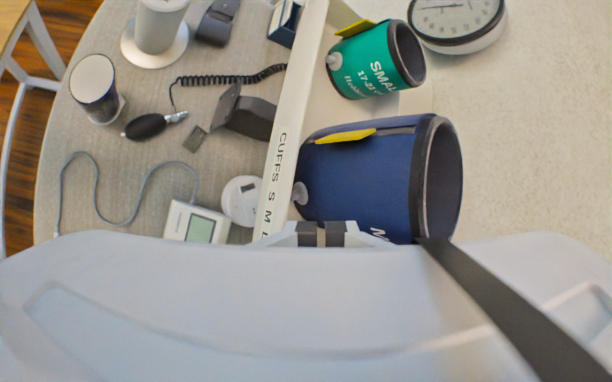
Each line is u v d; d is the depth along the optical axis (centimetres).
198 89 42.7
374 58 19.9
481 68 25.8
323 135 20.7
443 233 18.2
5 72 33.0
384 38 18.5
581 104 14.3
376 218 15.7
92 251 5.1
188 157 42.8
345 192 17.2
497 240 6.0
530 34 19.1
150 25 25.4
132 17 30.1
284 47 55.5
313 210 20.8
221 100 42.5
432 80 32.0
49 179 23.6
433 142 19.4
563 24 14.2
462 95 28.0
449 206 19.7
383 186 14.7
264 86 52.9
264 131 45.2
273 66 52.7
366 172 15.7
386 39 18.4
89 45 25.3
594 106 12.7
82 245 5.2
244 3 46.4
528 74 20.2
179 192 41.9
